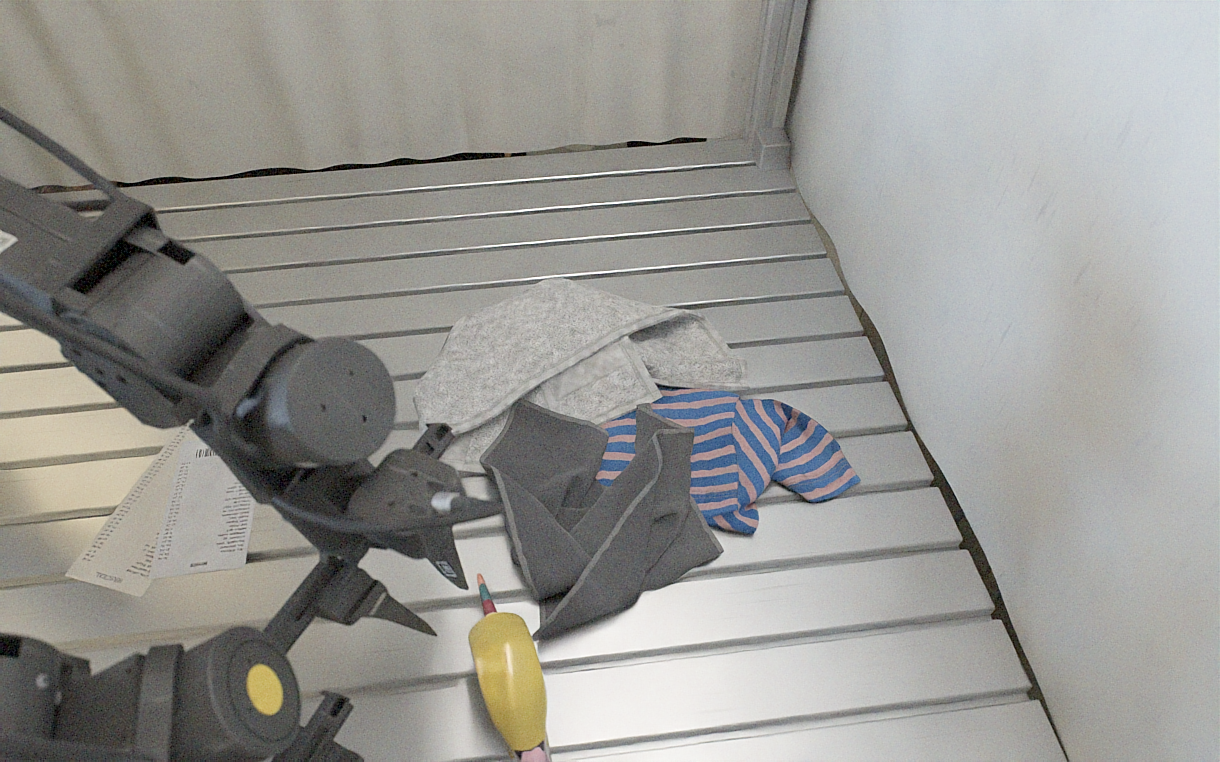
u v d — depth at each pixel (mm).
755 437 701
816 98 892
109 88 912
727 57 962
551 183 987
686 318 811
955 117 633
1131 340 466
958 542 663
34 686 332
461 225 936
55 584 644
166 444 733
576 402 746
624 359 750
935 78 650
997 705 573
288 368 369
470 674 596
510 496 653
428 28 902
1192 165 412
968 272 622
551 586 619
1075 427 523
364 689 594
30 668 334
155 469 715
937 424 697
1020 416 583
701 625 615
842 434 740
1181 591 438
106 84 908
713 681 587
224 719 341
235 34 885
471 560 653
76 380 786
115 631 618
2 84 893
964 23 605
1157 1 421
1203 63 400
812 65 904
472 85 961
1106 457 494
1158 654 458
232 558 656
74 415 757
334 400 382
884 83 738
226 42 891
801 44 947
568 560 618
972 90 605
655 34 934
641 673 591
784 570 645
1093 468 507
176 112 935
